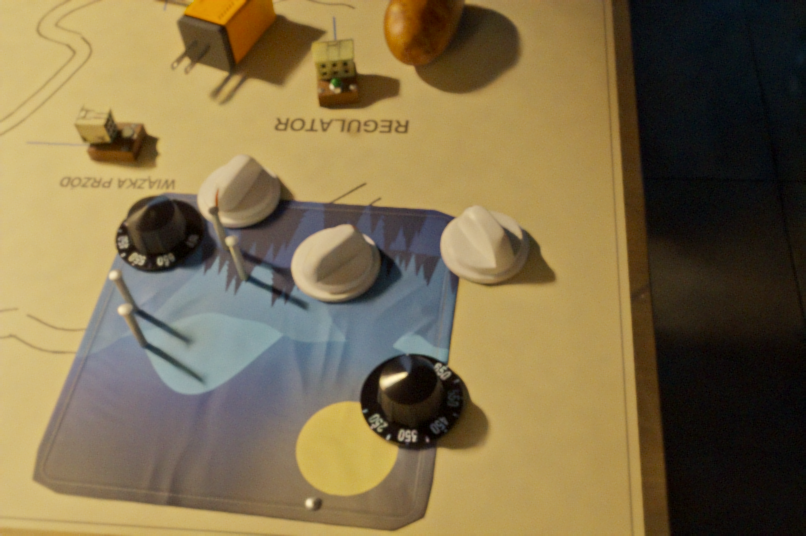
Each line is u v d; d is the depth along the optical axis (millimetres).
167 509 544
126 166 712
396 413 556
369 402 572
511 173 683
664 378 1479
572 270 628
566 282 622
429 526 528
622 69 743
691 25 1977
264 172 684
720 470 1381
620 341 592
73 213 686
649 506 527
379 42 780
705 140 1778
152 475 556
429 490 540
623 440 552
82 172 711
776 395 1449
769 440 1405
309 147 712
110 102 756
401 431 560
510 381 580
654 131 1800
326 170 696
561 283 622
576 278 624
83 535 538
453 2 743
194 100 751
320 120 729
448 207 668
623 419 560
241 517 538
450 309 614
